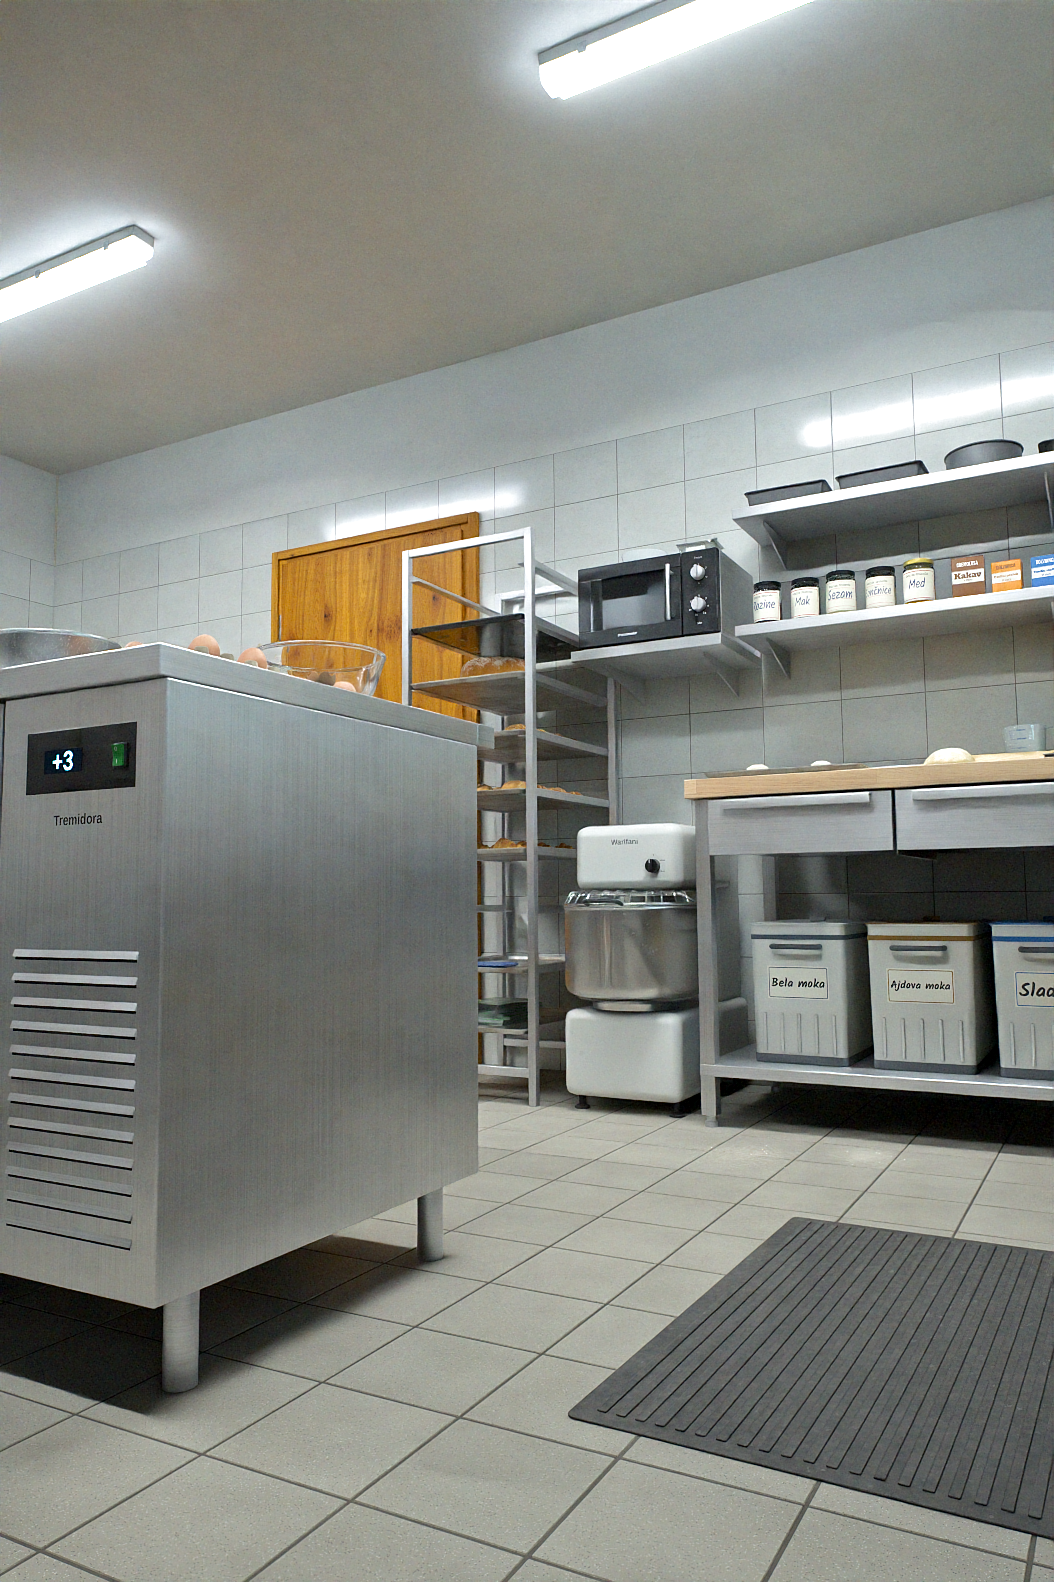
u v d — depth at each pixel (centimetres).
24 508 518.7
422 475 430.6
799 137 301.6
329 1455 118.5
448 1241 192.3
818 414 355.6
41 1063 137.8
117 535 512.2
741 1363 139.6
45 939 139.2
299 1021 149.8
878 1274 172.7
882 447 344.9
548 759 386.5
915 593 311.1
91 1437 123.0
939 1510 106.6
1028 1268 174.8
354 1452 119.1
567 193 324.7
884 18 260.9
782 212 334.6
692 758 367.3
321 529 452.1
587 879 318.8
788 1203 214.2
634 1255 183.8
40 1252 135.3
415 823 176.3
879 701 339.4
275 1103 144.8
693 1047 304.5
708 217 336.7
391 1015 168.0
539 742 344.3
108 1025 132.6
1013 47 270.2
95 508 521.0
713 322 376.5
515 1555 100.2
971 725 326.1
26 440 494.5
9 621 507.7
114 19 259.2
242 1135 139.3
